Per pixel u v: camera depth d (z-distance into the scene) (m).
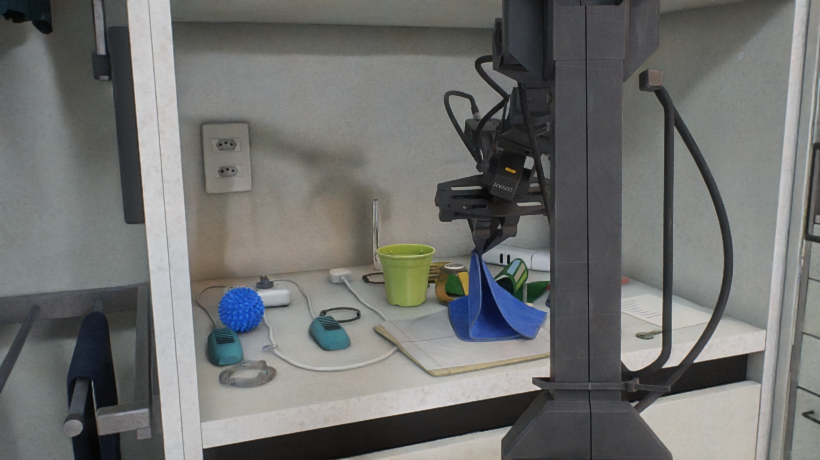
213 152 1.249
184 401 0.727
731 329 1.003
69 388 0.826
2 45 1.118
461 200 0.858
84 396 0.795
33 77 1.140
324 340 0.937
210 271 1.292
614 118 0.427
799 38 0.927
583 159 0.428
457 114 1.408
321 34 1.288
